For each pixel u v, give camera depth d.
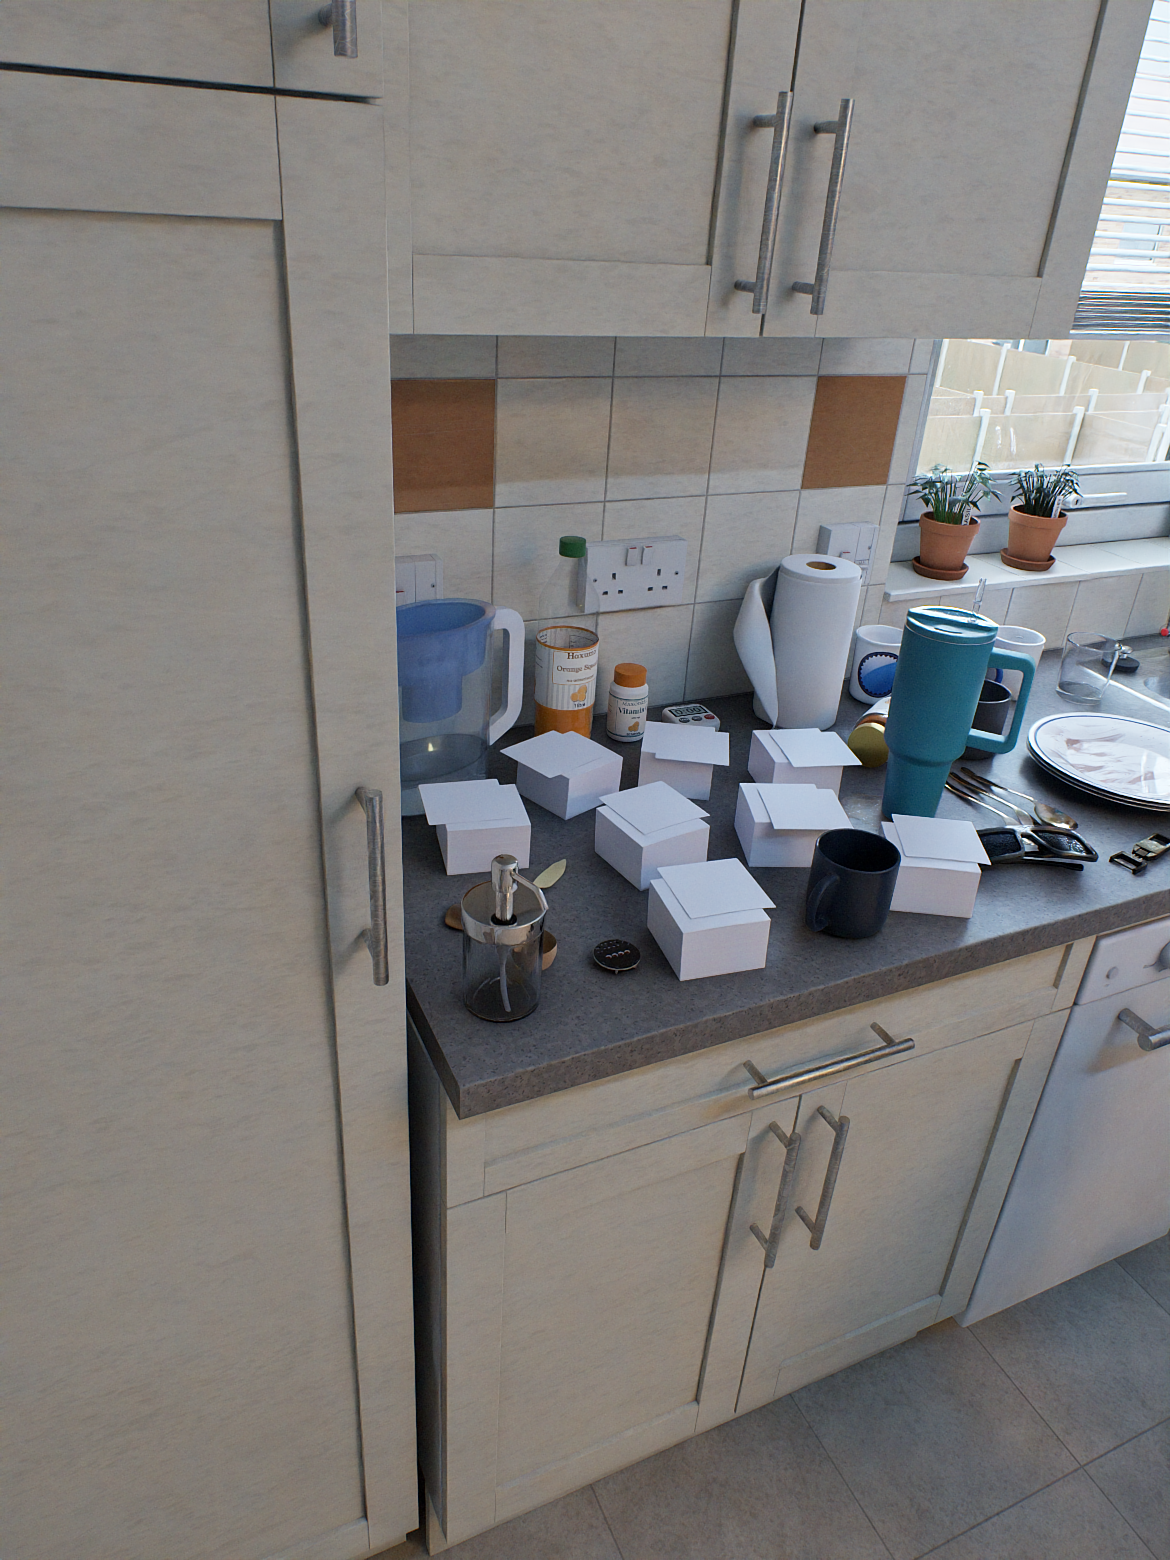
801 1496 1.493
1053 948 1.242
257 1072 0.887
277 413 0.662
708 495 1.454
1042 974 1.272
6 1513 0.998
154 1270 0.938
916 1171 1.359
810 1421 1.586
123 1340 0.961
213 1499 1.116
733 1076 1.110
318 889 0.831
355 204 0.621
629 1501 1.474
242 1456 1.104
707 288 0.977
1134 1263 1.861
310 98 0.589
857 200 1.008
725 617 1.557
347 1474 1.194
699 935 1.007
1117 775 1.430
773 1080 1.070
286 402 0.661
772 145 0.905
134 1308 0.949
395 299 0.870
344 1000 0.881
